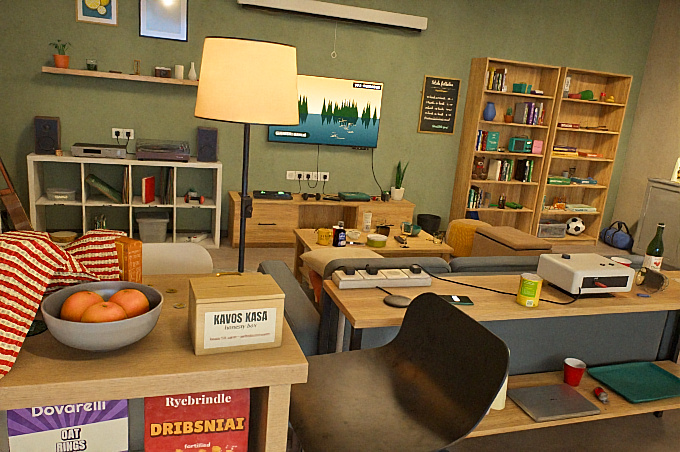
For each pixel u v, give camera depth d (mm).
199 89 1891
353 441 1184
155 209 5022
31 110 4493
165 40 4675
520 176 5986
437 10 5382
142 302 993
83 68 4533
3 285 897
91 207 4840
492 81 5490
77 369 887
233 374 936
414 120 5617
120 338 907
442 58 5534
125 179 4534
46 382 842
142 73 4685
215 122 4987
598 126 6345
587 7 5917
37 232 986
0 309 880
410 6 5284
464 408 1279
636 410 2236
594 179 6400
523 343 2440
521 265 2493
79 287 1026
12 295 898
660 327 2706
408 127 5616
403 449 1160
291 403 1329
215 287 1002
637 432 2647
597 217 6353
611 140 6162
